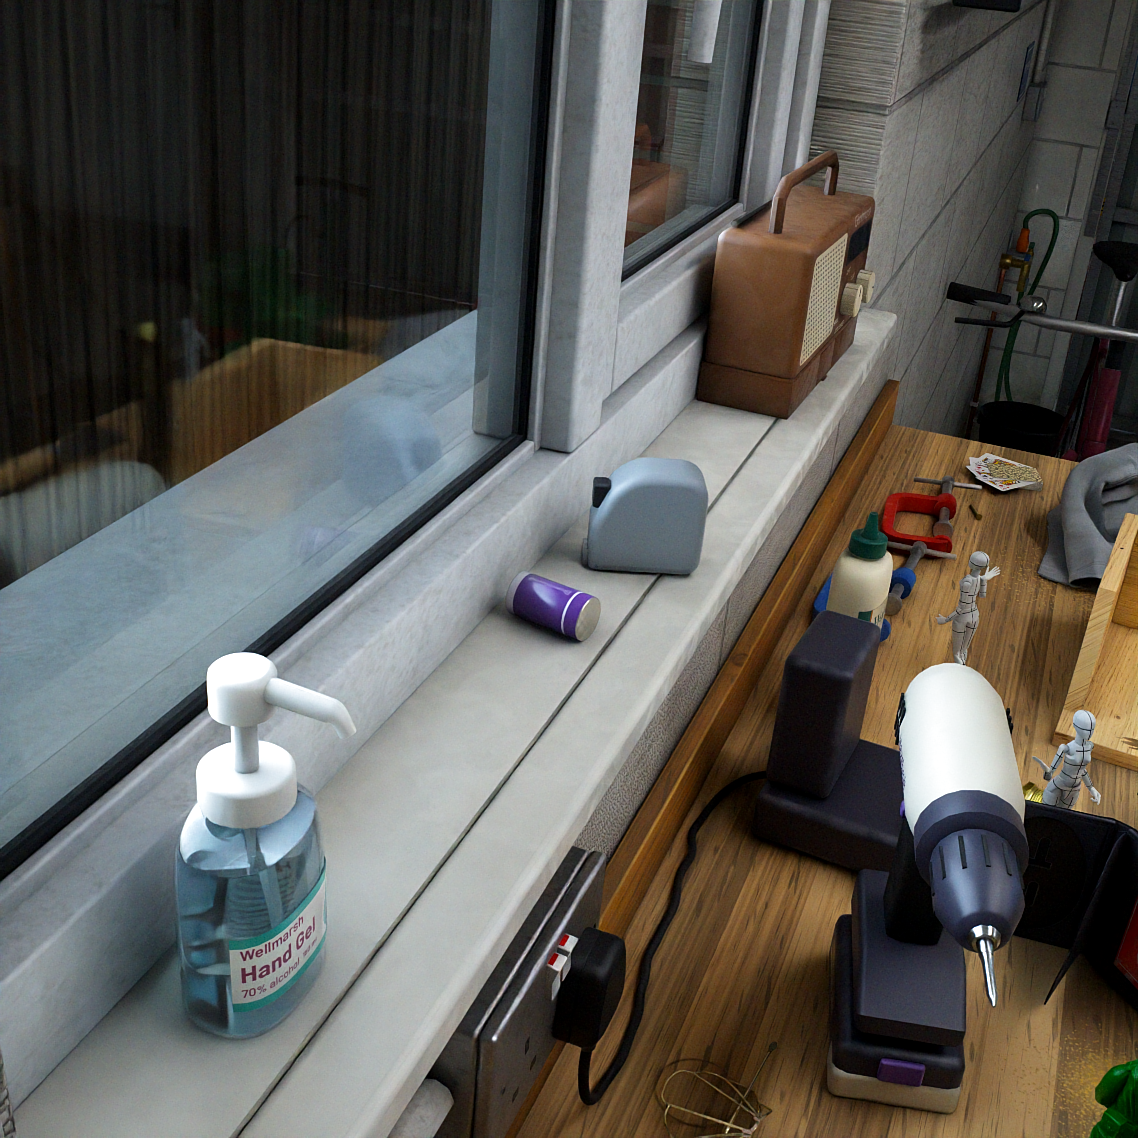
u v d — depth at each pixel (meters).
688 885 0.972
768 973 0.899
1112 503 1.497
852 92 1.307
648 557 0.837
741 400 1.113
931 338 2.339
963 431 4.218
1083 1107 0.815
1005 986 0.903
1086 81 4.079
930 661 1.280
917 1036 0.783
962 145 2.085
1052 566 1.472
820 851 0.995
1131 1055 0.855
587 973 0.681
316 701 0.445
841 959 0.861
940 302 2.347
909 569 1.394
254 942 0.472
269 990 0.486
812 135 1.337
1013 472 1.685
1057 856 0.913
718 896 0.963
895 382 1.804
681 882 0.967
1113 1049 0.858
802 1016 0.867
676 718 1.008
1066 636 1.343
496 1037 0.601
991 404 3.970
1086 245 4.325
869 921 0.832
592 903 0.712
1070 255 4.299
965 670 0.794
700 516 0.826
